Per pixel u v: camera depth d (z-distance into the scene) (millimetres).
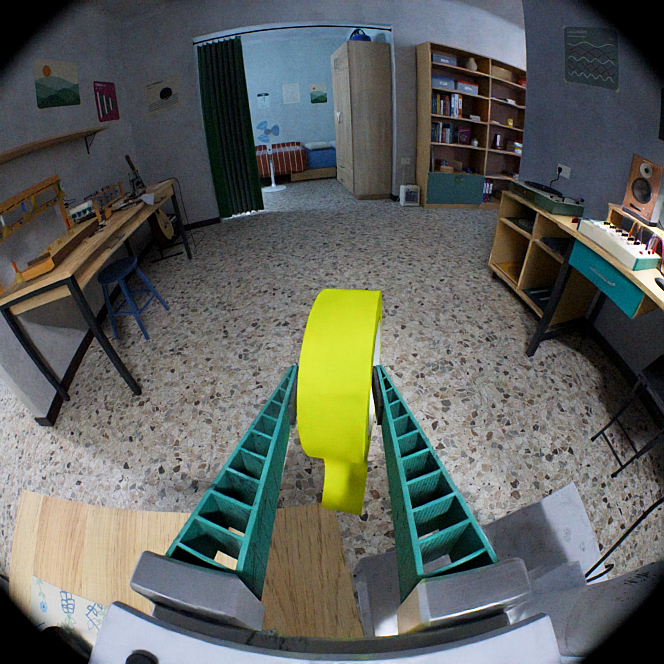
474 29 1841
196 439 1110
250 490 78
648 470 667
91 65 1138
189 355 1502
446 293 1807
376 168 3162
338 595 191
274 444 91
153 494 900
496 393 1195
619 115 694
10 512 618
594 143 974
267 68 3672
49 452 960
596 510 658
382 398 118
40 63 589
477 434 1054
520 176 1756
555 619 102
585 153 1077
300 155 4061
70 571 160
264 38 3212
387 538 789
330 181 4291
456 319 1607
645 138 601
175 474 979
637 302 605
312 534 242
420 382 1290
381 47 2155
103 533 214
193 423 1172
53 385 1130
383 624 224
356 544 783
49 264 791
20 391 898
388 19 1820
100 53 1177
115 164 1952
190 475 981
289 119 4410
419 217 2885
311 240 2509
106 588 161
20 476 800
